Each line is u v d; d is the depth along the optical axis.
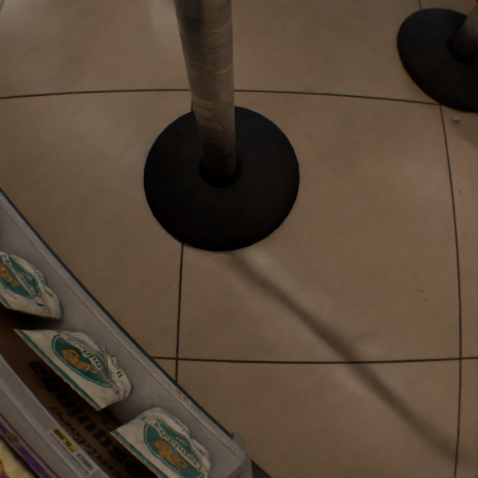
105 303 0.925
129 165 0.993
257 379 0.887
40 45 1.079
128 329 0.912
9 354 0.493
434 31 1.031
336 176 0.981
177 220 0.932
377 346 0.898
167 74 1.046
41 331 0.517
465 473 0.827
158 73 1.047
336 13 1.086
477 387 0.871
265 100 1.025
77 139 1.011
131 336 0.895
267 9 1.089
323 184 0.977
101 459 0.462
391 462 0.840
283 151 0.964
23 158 1.003
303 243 0.949
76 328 0.657
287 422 0.866
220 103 0.630
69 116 1.025
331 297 0.922
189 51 0.514
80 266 0.943
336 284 0.928
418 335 0.901
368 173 0.982
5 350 0.492
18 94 1.045
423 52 1.019
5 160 1.004
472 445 0.841
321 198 0.970
